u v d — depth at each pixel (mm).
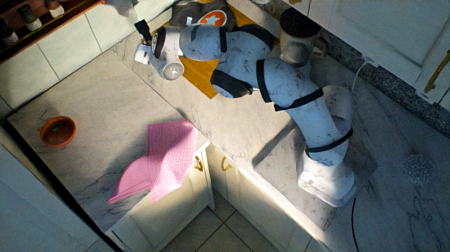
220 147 1600
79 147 1591
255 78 1132
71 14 1505
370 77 1746
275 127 1651
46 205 1365
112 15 1755
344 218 1459
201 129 1641
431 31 949
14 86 1598
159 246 2048
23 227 1345
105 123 1649
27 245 1423
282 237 1919
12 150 1227
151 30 1917
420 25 955
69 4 1532
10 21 1417
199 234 2290
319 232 1432
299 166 1515
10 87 1587
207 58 1185
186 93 1732
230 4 2014
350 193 1488
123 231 1629
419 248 1408
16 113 1668
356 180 1515
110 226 1432
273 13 1957
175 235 2130
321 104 1174
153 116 1670
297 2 1193
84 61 1792
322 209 1464
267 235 2089
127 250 1774
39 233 1434
